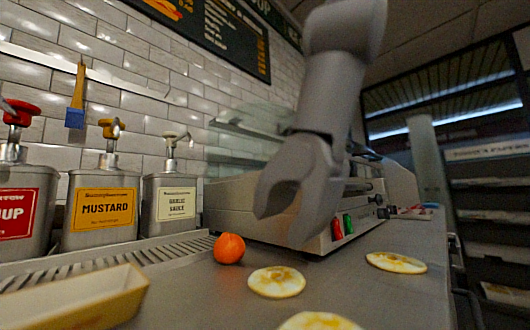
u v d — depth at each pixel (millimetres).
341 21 170
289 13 1543
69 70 520
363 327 160
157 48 713
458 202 1925
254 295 218
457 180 1832
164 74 717
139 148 620
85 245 343
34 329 134
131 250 372
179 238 440
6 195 289
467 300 1658
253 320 175
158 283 258
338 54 173
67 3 546
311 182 176
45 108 481
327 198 188
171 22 750
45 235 333
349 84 177
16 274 272
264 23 1262
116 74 604
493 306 1512
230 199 499
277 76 1280
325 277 256
